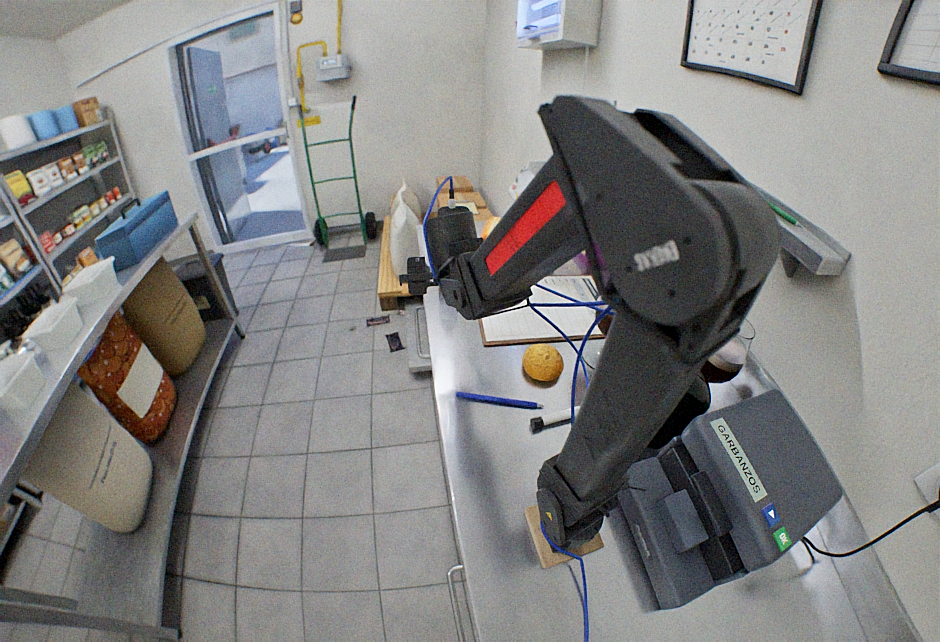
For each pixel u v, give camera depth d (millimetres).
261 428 1373
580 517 269
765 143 394
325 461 1293
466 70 2082
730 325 137
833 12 155
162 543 752
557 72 1073
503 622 297
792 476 266
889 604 149
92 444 619
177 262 2487
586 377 420
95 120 1098
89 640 406
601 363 192
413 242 1841
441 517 1163
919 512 147
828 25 173
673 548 310
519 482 432
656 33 535
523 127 1554
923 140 127
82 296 663
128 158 1618
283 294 2144
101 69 959
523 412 517
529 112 1437
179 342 1289
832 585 243
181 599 717
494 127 2075
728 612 270
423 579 985
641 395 168
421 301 2113
